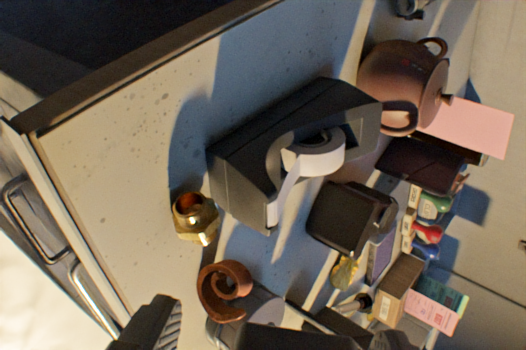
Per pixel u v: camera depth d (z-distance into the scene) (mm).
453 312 762
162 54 255
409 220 755
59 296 440
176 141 281
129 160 257
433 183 525
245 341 100
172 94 265
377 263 708
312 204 468
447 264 1141
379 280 813
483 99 818
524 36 699
